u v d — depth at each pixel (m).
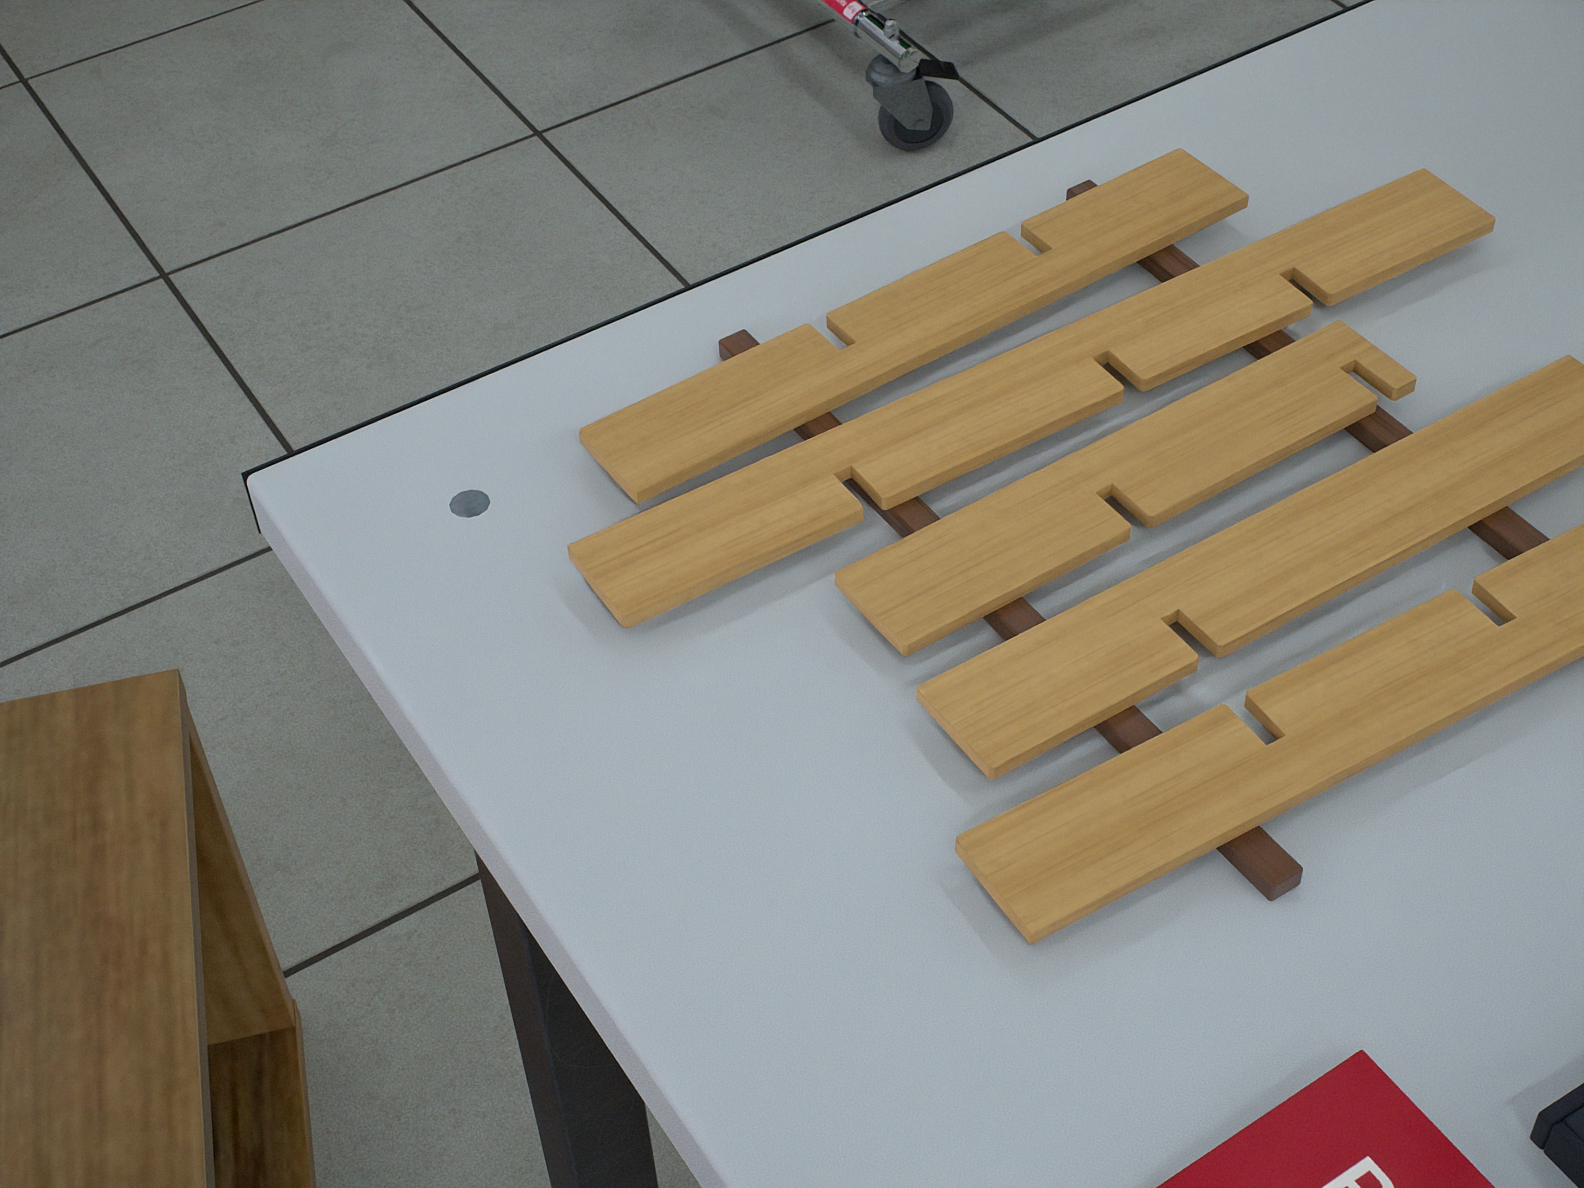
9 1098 1.087
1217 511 0.629
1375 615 0.599
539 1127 0.897
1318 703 0.563
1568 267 0.697
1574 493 0.628
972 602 0.593
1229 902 0.537
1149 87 2.263
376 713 1.725
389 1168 1.452
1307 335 0.680
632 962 0.532
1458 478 0.617
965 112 2.248
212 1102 1.468
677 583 0.602
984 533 0.610
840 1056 0.512
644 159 2.217
